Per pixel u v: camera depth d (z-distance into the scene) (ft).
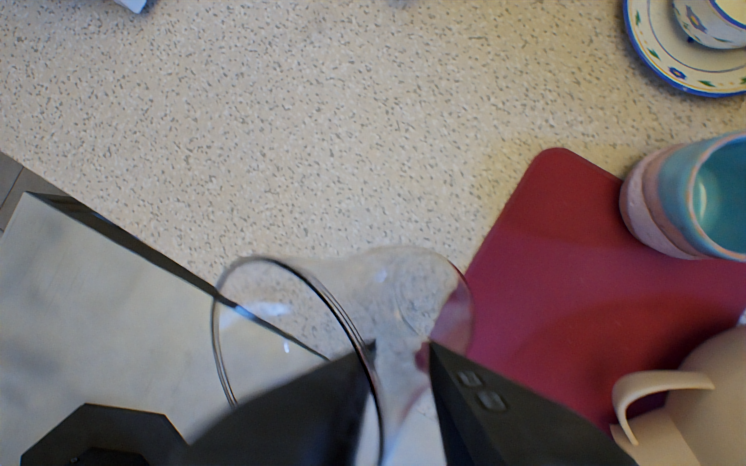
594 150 1.185
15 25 1.309
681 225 0.875
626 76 1.180
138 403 1.494
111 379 1.501
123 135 1.282
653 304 1.164
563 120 1.192
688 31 1.072
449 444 0.358
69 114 1.295
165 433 1.456
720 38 1.023
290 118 1.246
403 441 1.428
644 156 1.176
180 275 1.511
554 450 0.225
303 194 1.242
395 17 1.226
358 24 1.234
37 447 1.489
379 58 1.229
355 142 1.232
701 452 0.883
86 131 1.290
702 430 0.886
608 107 1.183
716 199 1.092
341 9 1.237
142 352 1.494
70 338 1.513
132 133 1.280
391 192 1.224
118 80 1.284
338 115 1.236
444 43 1.216
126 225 1.280
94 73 1.290
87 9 1.293
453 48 1.214
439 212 1.215
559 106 1.193
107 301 1.504
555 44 1.194
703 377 0.920
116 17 1.286
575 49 1.190
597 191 1.177
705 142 0.864
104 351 1.504
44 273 1.521
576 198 1.180
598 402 1.173
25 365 1.525
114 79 1.285
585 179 1.179
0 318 1.533
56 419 1.516
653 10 1.132
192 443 0.231
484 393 0.306
